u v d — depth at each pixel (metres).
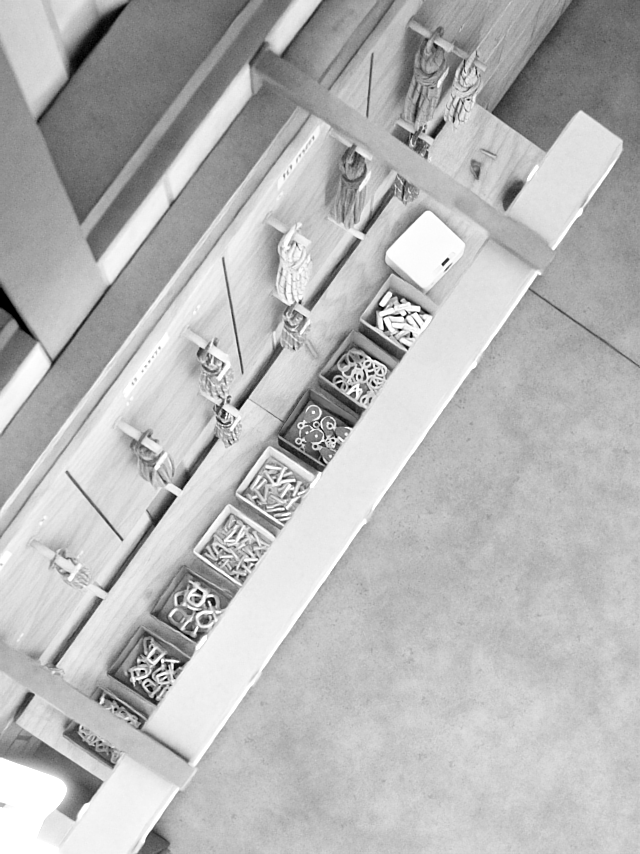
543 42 5.033
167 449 3.585
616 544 4.963
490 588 4.896
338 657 4.814
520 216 2.546
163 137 2.439
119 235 2.425
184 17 2.396
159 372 3.072
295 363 4.130
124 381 2.900
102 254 2.414
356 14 2.612
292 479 4.080
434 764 4.836
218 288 3.082
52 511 2.988
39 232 2.106
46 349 2.439
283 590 2.452
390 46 3.126
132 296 2.528
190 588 4.051
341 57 2.618
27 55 2.190
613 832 4.904
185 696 2.420
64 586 3.495
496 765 4.863
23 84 2.236
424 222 4.134
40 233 2.111
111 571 4.006
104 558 3.702
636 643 4.953
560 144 2.563
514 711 4.882
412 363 2.504
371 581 4.843
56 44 2.258
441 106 4.147
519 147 4.256
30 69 2.226
